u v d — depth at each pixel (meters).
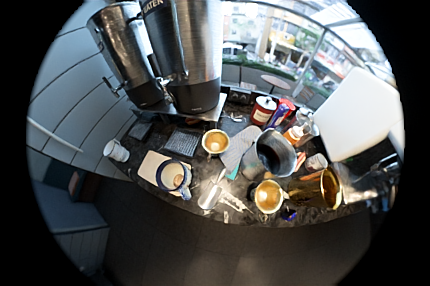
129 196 0.892
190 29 0.102
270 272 0.354
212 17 0.093
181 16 0.075
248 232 0.736
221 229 0.775
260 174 0.202
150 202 0.900
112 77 0.268
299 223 0.178
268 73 2.186
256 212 0.227
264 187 0.232
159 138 0.384
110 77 0.258
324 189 0.164
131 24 0.091
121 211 0.740
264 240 0.649
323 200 0.111
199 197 0.258
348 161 0.147
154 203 0.901
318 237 0.457
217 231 0.762
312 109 2.285
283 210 0.218
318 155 0.247
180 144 0.341
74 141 0.148
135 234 0.607
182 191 0.201
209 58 0.174
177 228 0.758
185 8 0.064
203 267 0.479
